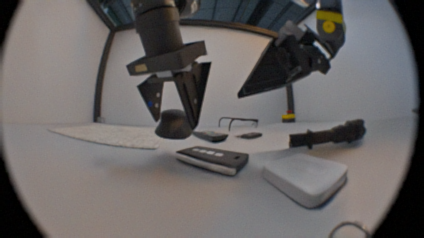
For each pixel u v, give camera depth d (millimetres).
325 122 438
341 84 364
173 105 681
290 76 152
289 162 100
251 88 161
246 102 742
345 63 320
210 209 65
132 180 93
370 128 116
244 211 59
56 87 257
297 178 67
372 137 75
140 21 106
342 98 361
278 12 4575
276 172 88
